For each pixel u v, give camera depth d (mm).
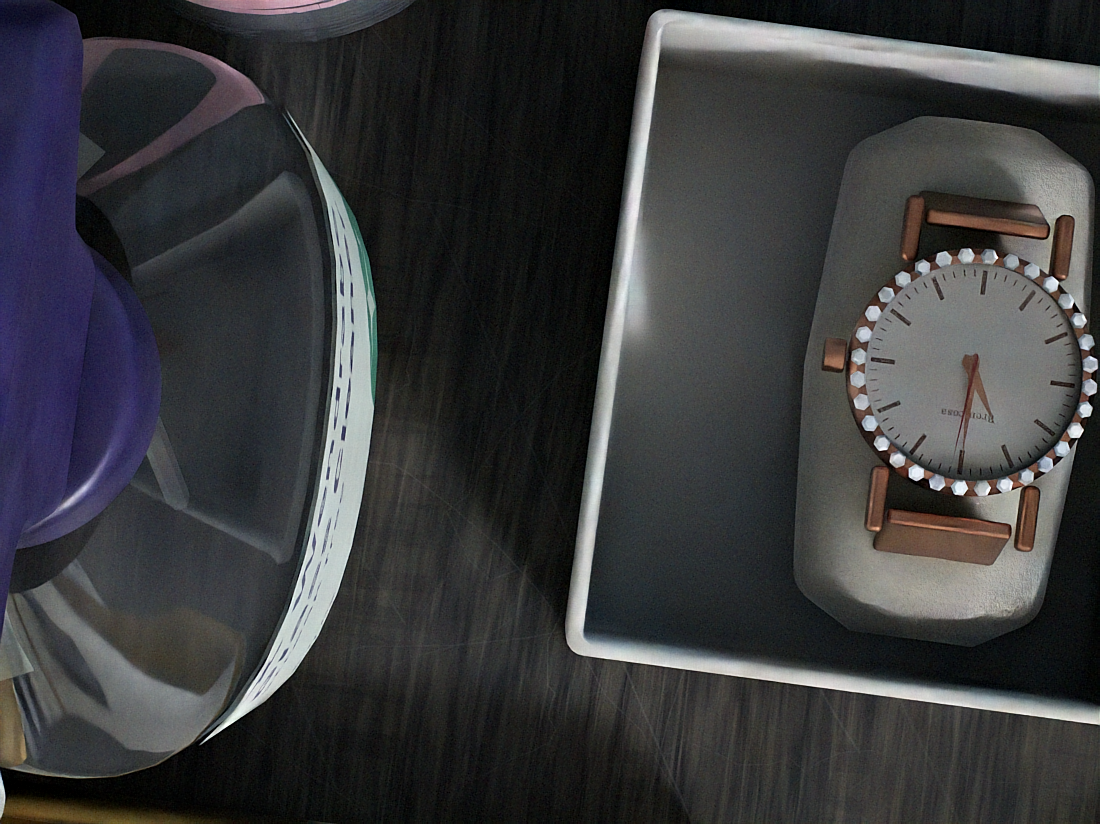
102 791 533
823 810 533
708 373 531
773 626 530
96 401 327
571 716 533
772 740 533
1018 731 533
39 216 287
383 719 533
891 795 533
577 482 535
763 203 532
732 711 533
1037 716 533
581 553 484
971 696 484
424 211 536
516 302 536
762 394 531
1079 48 537
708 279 532
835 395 497
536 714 533
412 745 533
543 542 534
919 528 477
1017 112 531
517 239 536
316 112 537
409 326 536
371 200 536
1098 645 522
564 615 534
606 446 486
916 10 537
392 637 534
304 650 505
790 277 532
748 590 530
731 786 533
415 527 534
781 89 533
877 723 533
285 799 533
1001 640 530
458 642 534
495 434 535
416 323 536
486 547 534
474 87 537
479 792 533
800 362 531
